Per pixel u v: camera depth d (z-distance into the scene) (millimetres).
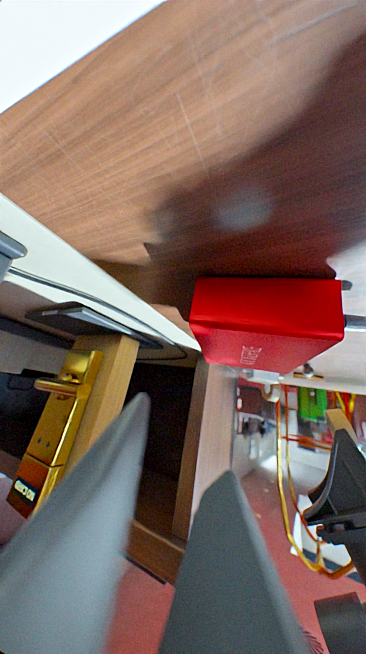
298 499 6489
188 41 66
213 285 160
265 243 129
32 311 363
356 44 61
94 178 111
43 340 484
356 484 273
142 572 2731
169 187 107
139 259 166
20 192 130
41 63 76
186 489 357
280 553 3698
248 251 137
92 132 92
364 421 4268
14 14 66
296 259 138
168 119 83
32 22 68
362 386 444
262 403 7637
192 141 88
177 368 670
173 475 558
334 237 119
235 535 52
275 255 137
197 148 90
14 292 291
